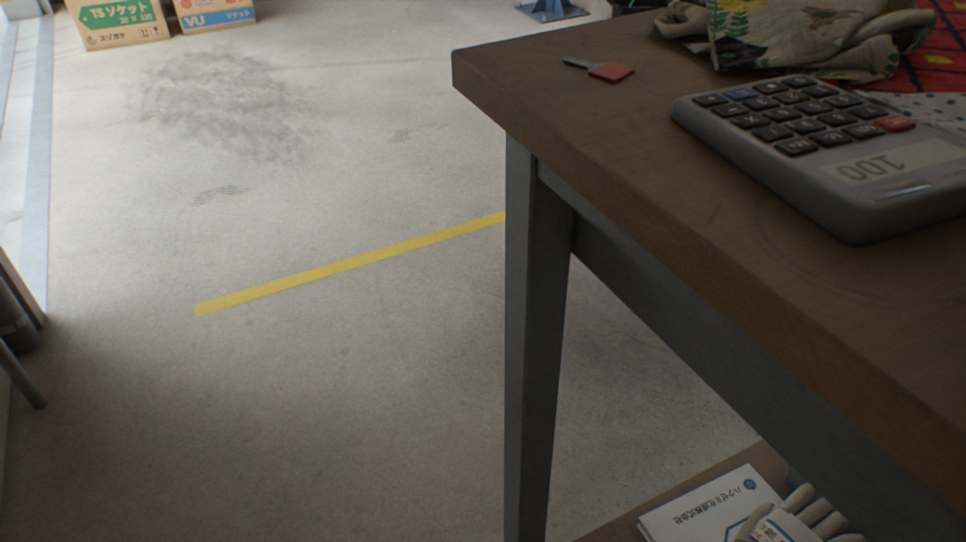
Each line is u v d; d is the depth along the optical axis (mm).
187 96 2582
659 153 345
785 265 269
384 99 2533
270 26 3230
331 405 1350
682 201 308
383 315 1563
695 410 1327
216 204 1959
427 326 1531
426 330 1521
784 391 315
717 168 332
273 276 1685
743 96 363
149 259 1750
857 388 233
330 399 1362
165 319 1563
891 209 268
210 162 2161
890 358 228
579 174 360
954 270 265
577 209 441
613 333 1504
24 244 1809
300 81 2684
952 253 274
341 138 2283
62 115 2461
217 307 1593
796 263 270
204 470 1231
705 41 460
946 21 489
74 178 2091
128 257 1758
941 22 488
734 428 1290
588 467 1225
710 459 1235
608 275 519
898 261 270
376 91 2594
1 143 2288
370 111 2451
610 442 1268
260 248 1782
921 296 253
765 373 323
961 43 453
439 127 2339
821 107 346
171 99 2561
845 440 290
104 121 2415
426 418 1320
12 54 2967
